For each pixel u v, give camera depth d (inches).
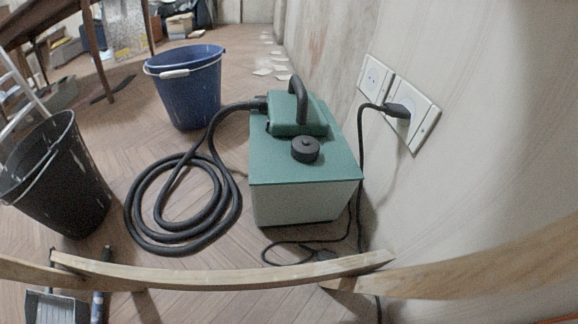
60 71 58.59
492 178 5.89
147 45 56.88
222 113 16.46
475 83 6.20
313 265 7.56
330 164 13.44
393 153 13.17
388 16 11.23
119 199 16.63
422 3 7.84
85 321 7.39
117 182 18.00
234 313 12.02
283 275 7.15
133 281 6.04
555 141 2.82
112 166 19.42
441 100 8.48
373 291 6.57
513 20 3.17
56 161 8.08
